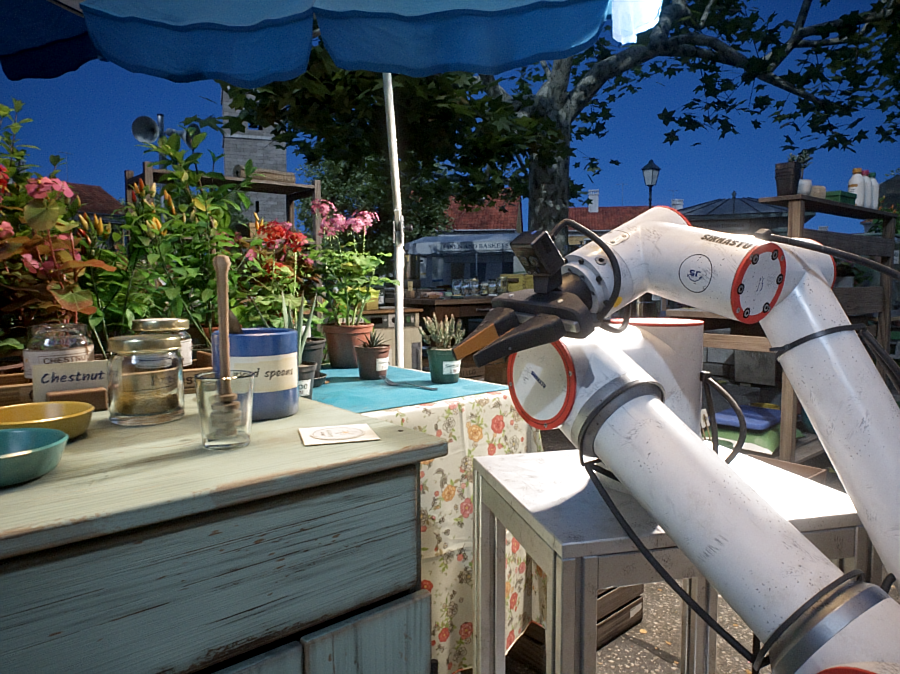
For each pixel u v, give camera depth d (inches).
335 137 244.84
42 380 26.24
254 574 18.45
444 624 50.12
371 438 22.18
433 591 49.62
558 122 286.40
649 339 30.63
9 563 14.61
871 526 23.78
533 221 290.48
